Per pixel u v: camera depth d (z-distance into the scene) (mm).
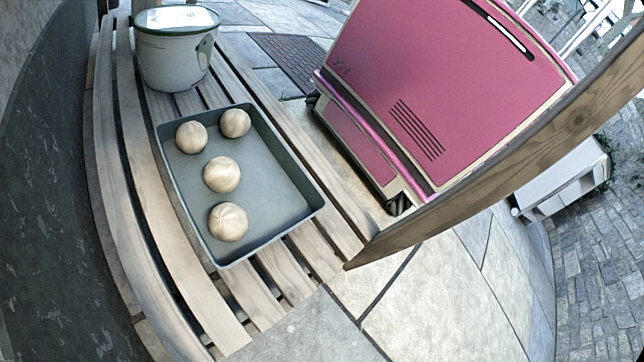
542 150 152
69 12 233
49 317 75
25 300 56
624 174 919
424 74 419
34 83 131
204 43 336
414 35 395
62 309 99
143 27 242
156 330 179
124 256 206
